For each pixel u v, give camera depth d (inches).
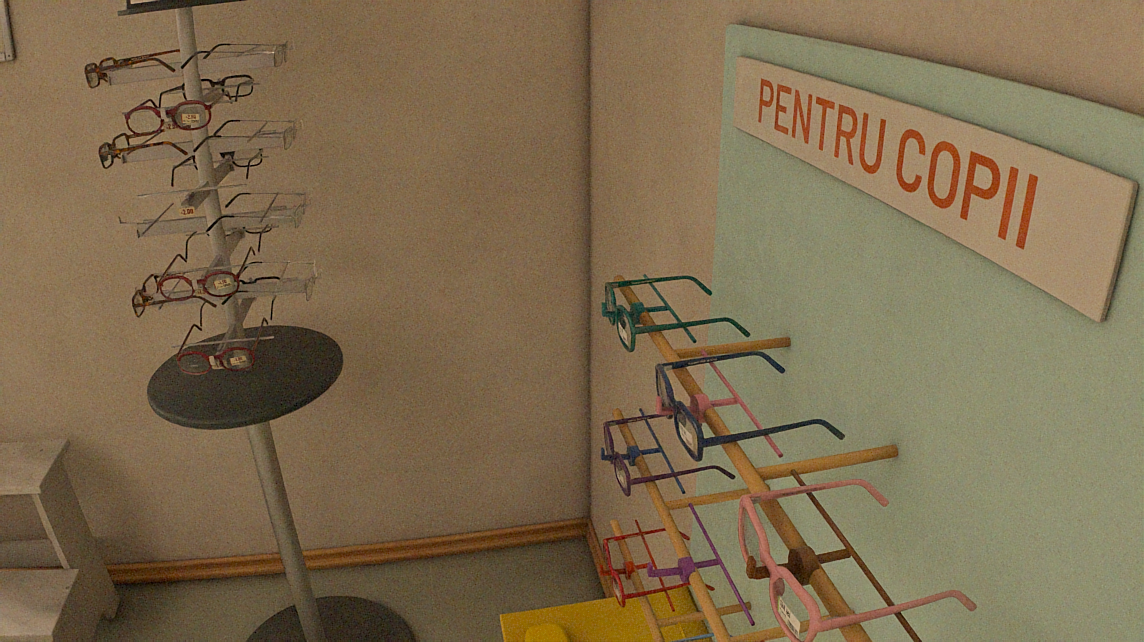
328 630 65.38
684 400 44.04
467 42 57.39
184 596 69.52
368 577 73.56
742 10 30.81
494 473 74.45
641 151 47.99
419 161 60.46
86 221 56.15
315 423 68.11
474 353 68.58
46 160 53.40
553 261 66.51
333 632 65.17
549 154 62.50
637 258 51.43
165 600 68.76
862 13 22.19
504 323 67.97
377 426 69.58
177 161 56.09
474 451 72.90
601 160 59.16
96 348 60.60
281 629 65.34
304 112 56.88
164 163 55.90
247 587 71.37
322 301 63.52
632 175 50.66
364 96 57.41
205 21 52.35
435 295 65.50
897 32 20.57
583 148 62.89
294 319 63.62
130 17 50.81
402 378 68.09
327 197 60.02
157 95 53.68
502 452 73.61
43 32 49.47
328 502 71.91
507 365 69.78
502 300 67.02
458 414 70.84
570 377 71.71
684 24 37.84
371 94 57.46
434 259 64.14
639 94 47.13
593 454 74.03
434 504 74.53
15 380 59.90
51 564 68.31
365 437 69.79
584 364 71.44
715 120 35.25
